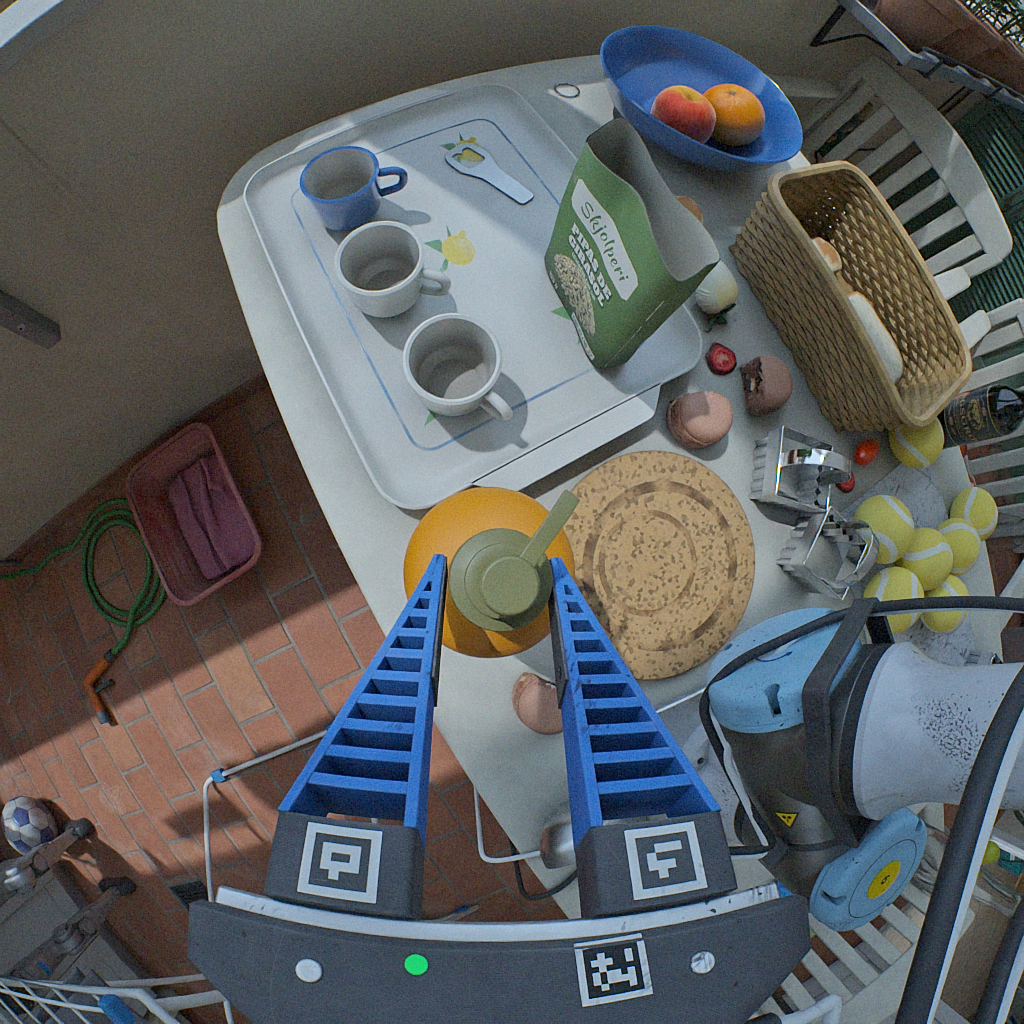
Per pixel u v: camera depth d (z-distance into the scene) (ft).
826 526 1.295
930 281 1.081
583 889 0.317
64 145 0.829
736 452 1.326
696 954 0.220
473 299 1.260
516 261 1.279
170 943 3.027
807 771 0.576
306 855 0.281
